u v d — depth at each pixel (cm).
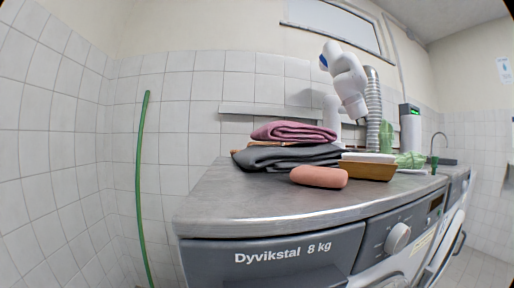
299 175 24.0
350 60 42.8
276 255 13.6
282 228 13.7
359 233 15.2
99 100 56.9
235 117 74.5
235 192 20.6
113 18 47.7
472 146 62.7
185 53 68.8
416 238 19.6
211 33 70.7
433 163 24.4
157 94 68.0
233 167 40.9
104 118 63.2
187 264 12.3
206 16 69.4
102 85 57.1
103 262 47.5
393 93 90.7
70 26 22.9
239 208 15.5
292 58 77.2
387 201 16.0
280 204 16.8
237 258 13.0
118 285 51.4
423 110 100.4
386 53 94.0
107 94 62.7
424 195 19.2
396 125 87.8
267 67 75.5
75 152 42.7
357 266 15.8
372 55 87.1
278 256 13.6
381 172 23.9
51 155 28.4
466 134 70.9
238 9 71.7
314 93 79.9
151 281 52.8
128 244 68.0
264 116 76.5
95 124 56.2
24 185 13.7
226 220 13.1
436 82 105.6
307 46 78.9
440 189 20.1
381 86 88.2
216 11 70.0
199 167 73.2
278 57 76.0
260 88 75.5
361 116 45.5
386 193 17.7
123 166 66.8
